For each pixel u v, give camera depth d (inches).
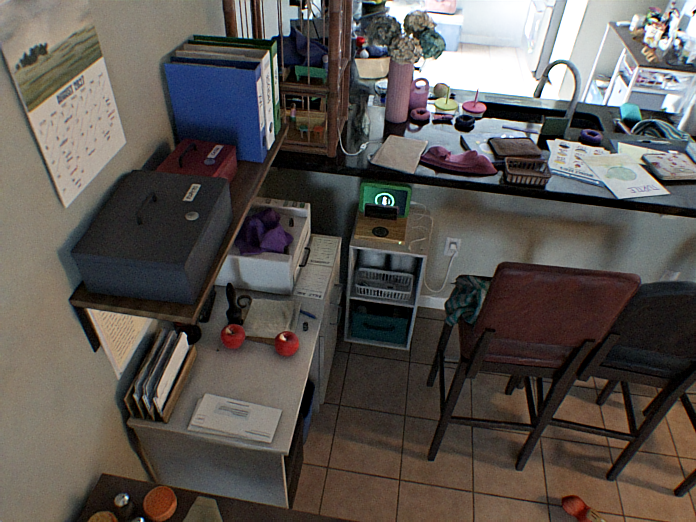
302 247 78.09
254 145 61.60
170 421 58.91
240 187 59.30
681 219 88.64
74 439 49.76
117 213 47.29
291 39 74.27
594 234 93.71
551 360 67.09
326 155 78.22
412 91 88.86
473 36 229.27
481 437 90.58
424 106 90.45
